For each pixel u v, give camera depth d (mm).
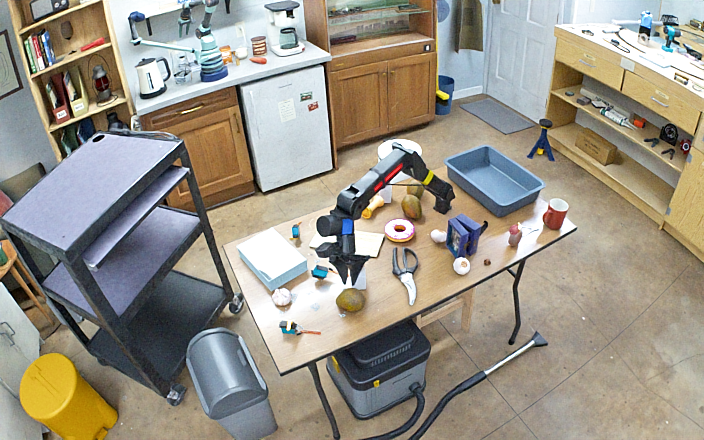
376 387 1589
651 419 1578
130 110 2476
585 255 2452
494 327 2118
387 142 2682
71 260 1144
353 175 3182
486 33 3820
